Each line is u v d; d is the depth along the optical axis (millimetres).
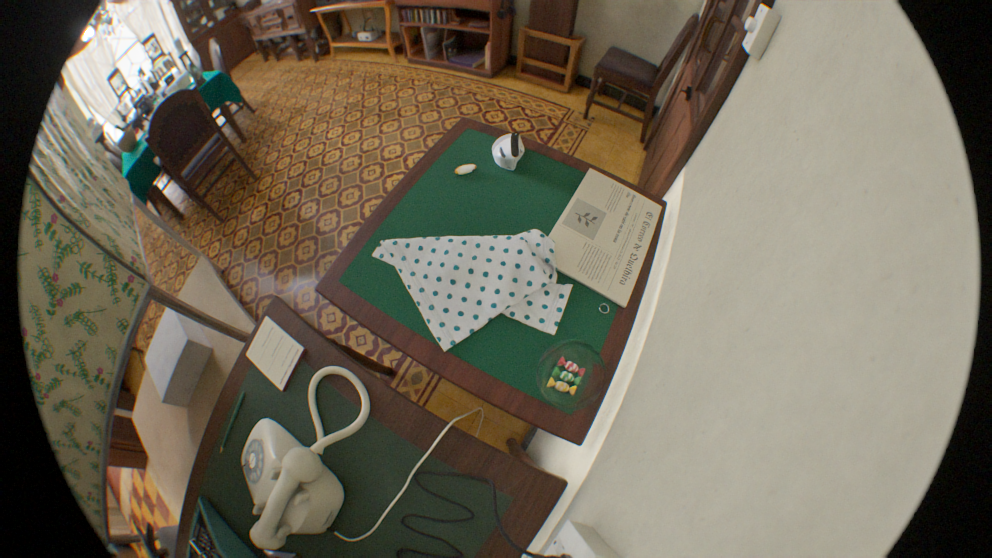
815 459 77
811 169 170
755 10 265
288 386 429
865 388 64
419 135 1759
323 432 394
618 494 278
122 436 517
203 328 954
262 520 229
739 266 281
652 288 594
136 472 582
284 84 2244
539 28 1644
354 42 2175
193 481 295
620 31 1521
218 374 876
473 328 529
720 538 106
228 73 1515
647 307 571
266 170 1667
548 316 542
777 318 181
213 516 253
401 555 317
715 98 488
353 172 1626
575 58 1788
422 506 363
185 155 1009
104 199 287
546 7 1472
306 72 2315
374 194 1552
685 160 677
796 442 101
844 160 119
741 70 392
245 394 411
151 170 1003
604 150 1746
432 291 557
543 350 518
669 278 516
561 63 1829
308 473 287
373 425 416
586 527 266
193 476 301
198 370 843
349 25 2263
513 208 643
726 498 130
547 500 374
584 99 1996
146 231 1461
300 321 483
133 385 891
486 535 345
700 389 256
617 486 293
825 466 66
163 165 1007
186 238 1425
